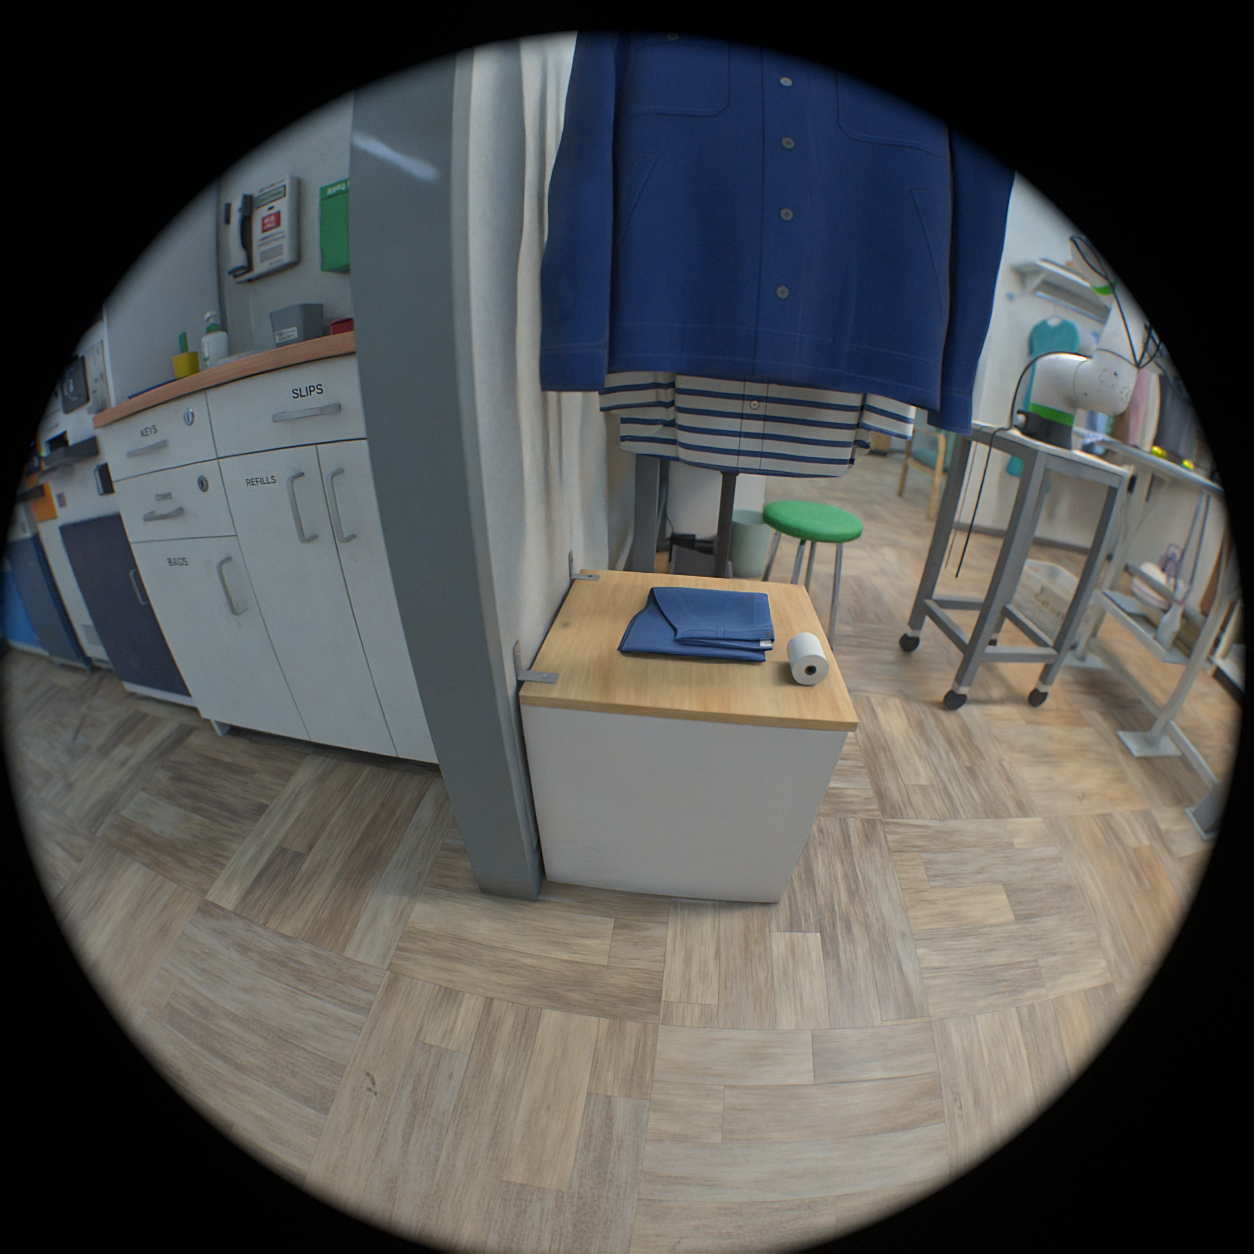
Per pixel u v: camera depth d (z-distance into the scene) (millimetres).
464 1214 388
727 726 626
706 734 637
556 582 846
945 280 392
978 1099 472
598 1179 451
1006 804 988
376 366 394
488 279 419
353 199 305
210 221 756
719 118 336
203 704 1063
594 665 698
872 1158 437
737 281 429
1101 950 625
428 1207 388
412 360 390
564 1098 553
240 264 815
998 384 2306
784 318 447
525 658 703
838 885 858
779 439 649
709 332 476
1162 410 1658
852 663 1504
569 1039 632
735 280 429
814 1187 417
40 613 1203
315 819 959
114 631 1068
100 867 732
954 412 473
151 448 655
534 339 585
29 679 1300
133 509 770
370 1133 468
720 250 420
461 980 704
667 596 830
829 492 3387
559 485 803
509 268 463
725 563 1137
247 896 775
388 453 440
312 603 836
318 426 655
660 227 411
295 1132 437
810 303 444
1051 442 960
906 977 684
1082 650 1494
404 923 782
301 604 841
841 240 404
